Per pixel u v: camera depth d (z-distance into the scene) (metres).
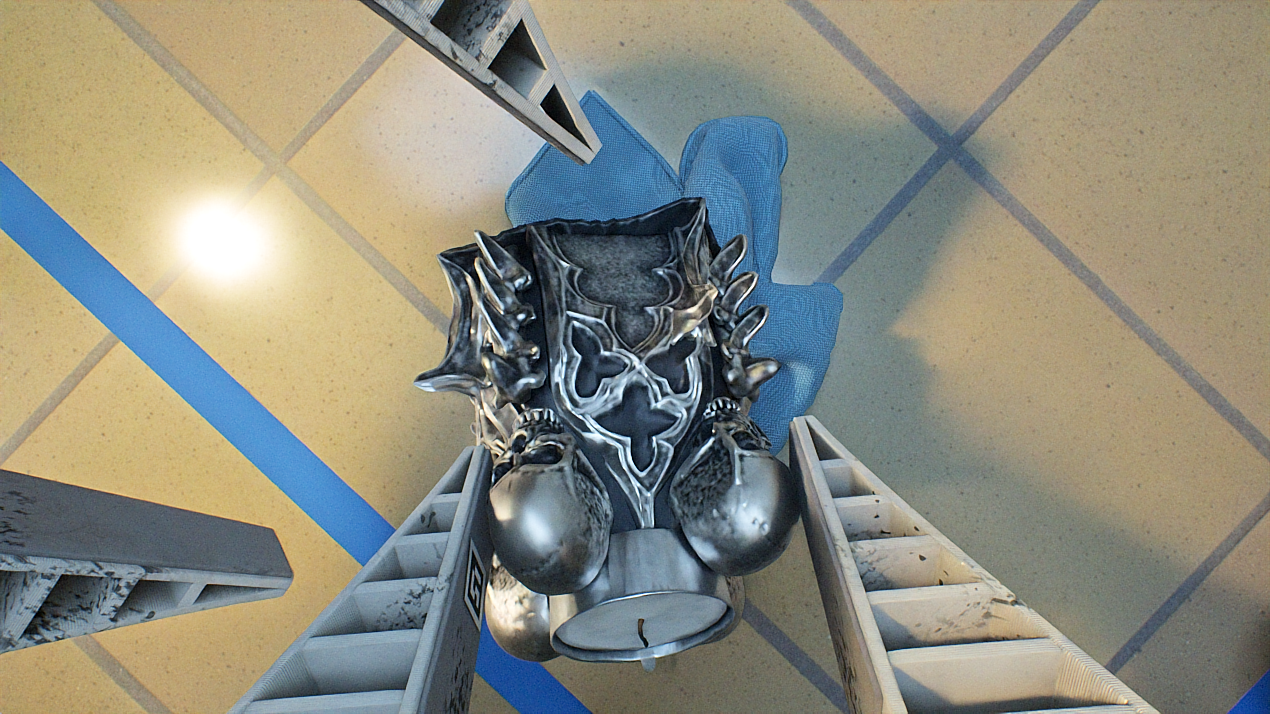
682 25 0.306
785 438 0.295
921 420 0.307
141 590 0.149
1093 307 0.307
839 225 0.306
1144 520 0.307
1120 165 0.307
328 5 0.305
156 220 0.306
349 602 0.144
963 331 0.307
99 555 0.135
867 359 0.307
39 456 0.306
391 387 0.306
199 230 0.306
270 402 0.306
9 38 0.305
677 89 0.306
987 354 0.307
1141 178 0.307
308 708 0.123
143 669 0.306
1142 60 0.306
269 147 0.306
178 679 0.306
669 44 0.306
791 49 0.306
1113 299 0.307
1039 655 0.119
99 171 0.305
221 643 0.306
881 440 0.307
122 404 0.306
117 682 0.306
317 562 0.306
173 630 0.306
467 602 0.150
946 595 0.130
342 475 0.306
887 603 0.130
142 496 0.306
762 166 0.291
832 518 0.148
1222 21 0.307
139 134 0.305
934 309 0.307
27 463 0.306
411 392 0.306
